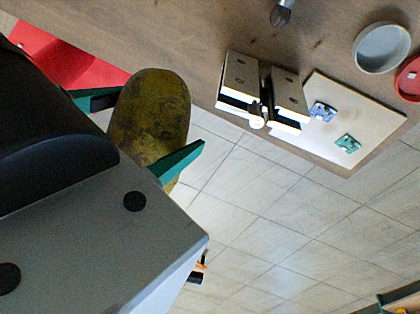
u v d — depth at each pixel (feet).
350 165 1.493
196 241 0.248
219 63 1.237
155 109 0.438
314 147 1.444
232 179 5.163
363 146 1.407
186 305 8.997
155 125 0.443
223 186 5.307
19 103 0.210
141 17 1.150
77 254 0.210
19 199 0.214
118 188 0.262
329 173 4.813
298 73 1.226
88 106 0.477
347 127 1.348
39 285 0.189
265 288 7.688
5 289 0.176
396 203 5.090
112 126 0.479
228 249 6.664
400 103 1.262
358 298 7.470
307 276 7.044
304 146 1.447
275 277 7.250
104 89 0.492
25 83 0.232
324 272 6.838
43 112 0.213
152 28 1.173
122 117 0.455
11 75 0.232
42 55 3.099
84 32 1.215
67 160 0.226
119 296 0.198
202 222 6.098
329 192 5.103
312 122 1.352
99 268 0.208
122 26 1.181
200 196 5.565
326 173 4.820
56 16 1.185
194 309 9.129
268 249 6.477
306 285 7.336
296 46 1.155
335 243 6.050
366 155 1.464
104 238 0.225
